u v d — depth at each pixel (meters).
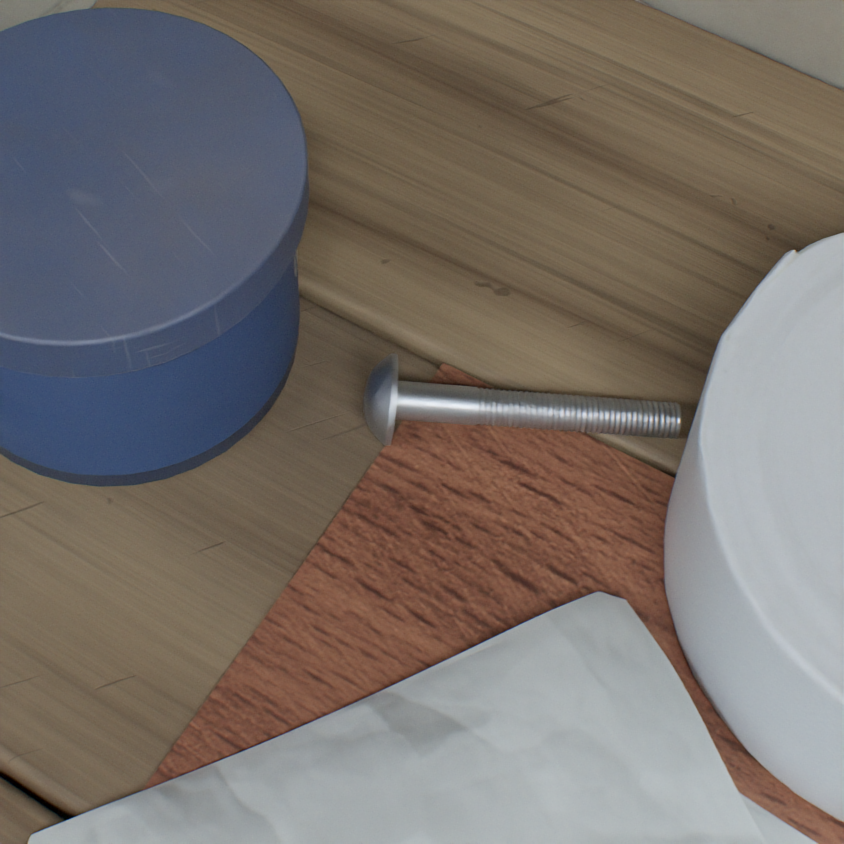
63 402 0.404
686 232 0.491
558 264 0.484
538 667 0.395
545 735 0.381
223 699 0.402
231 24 0.541
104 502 0.436
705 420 0.387
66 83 0.425
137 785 0.390
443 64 0.530
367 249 0.486
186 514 0.435
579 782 0.375
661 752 0.382
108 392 0.401
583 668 0.394
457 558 0.426
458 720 0.387
